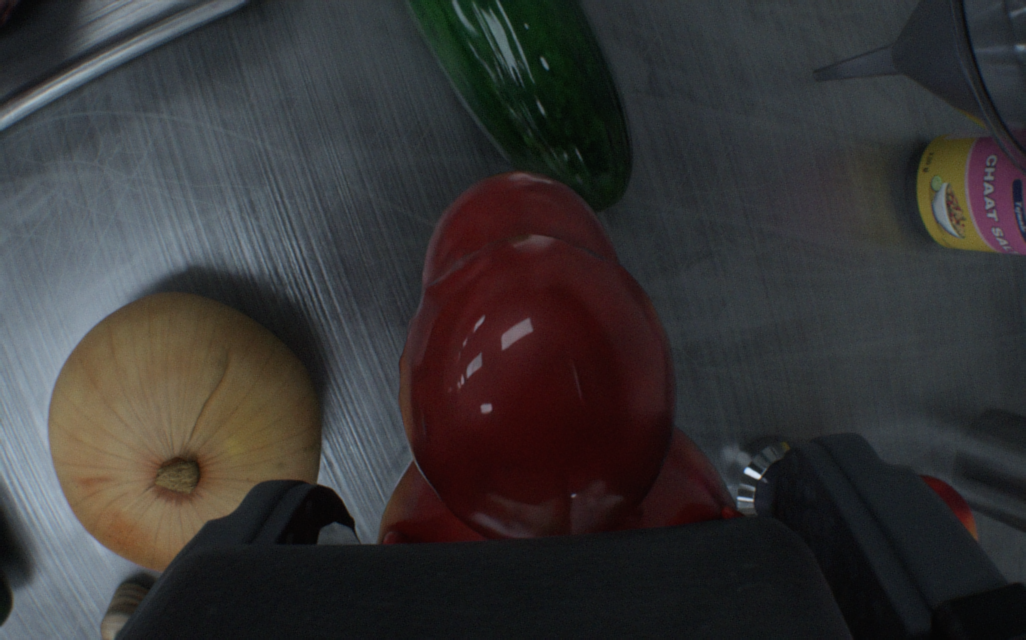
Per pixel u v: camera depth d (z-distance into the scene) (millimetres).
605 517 73
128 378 179
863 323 313
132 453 178
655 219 277
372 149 245
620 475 70
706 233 284
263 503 93
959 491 345
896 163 309
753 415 301
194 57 222
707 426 295
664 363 72
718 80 278
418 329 71
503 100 214
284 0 228
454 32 207
